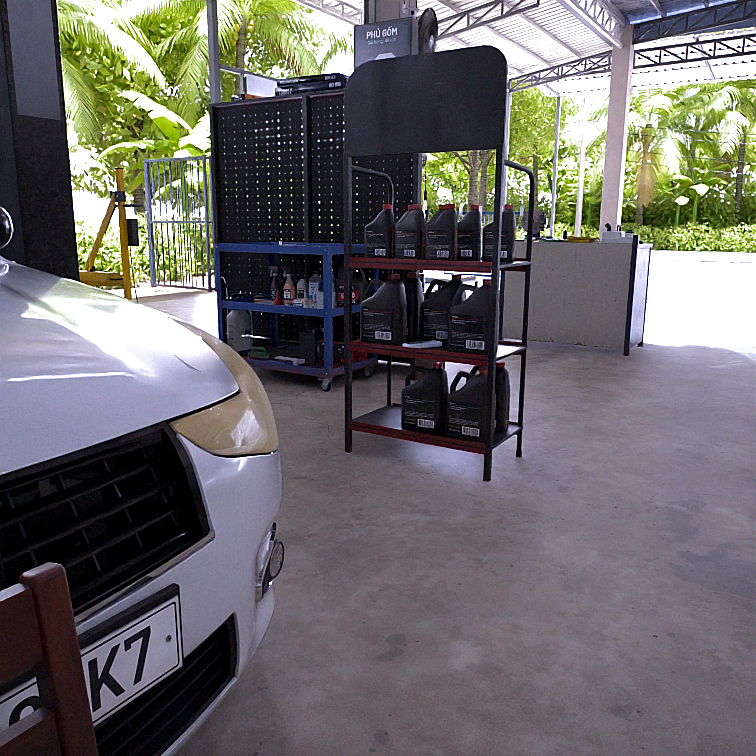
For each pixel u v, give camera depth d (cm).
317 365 459.2
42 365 106.5
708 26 1516.9
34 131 300.5
